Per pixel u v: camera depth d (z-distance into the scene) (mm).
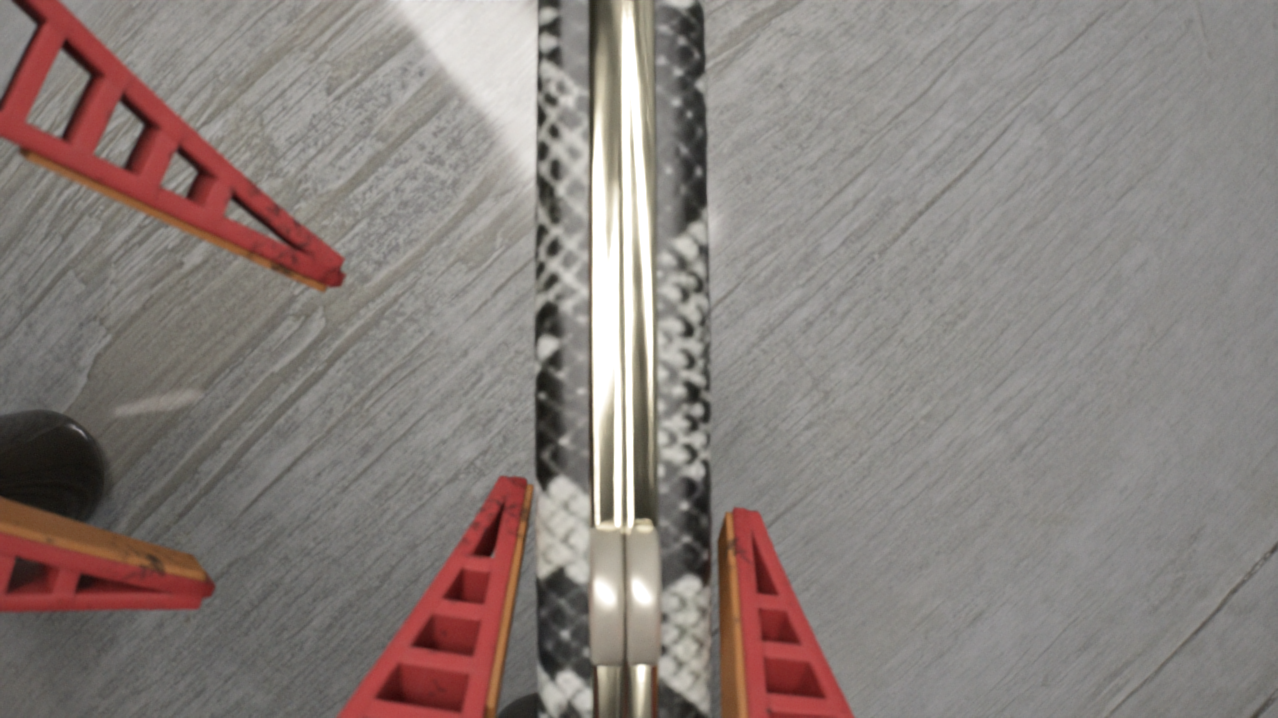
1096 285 417
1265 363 420
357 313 412
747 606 127
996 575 422
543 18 132
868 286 415
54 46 91
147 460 413
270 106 407
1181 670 427
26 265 408
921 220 414
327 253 121
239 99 406
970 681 425
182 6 404
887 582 421
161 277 409
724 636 129
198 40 405
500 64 408
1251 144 415
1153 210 416
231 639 418
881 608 422
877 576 421
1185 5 411
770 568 134
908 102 411
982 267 415
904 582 422
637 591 117
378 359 413
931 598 422
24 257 408
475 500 416
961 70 411
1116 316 418
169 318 410
